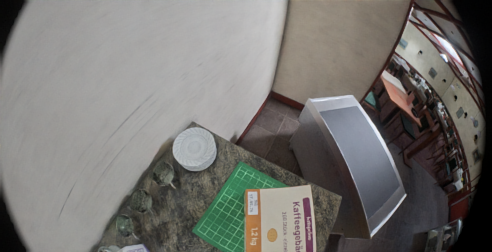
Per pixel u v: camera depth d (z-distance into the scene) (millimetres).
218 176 465
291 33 1173
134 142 359
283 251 248
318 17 902
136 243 289
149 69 311
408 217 690
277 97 1901
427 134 1550
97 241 230
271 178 460
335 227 709
